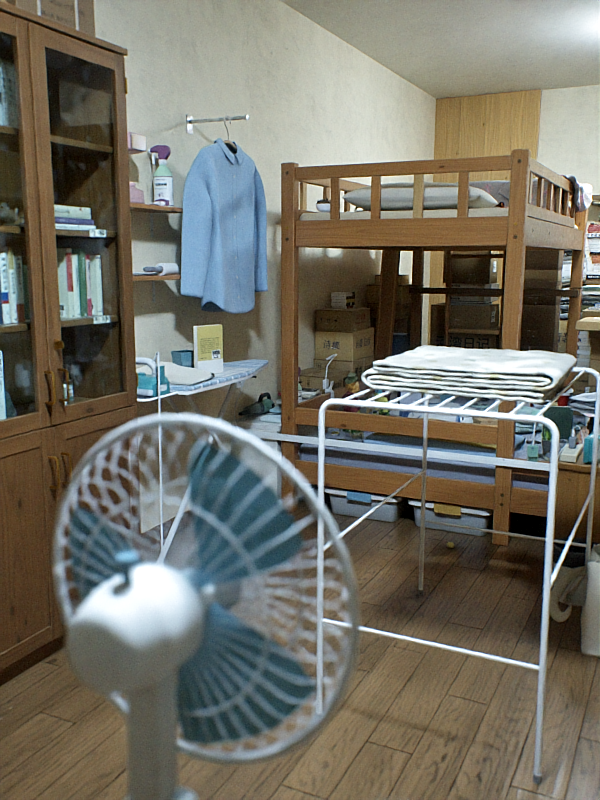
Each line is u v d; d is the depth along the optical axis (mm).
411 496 3824
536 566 3410
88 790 1975
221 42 3833
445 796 1956
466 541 3704
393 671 2536
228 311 3554
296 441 4011
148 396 2995
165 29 3438
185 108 3611
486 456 3703
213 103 3811
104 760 2090
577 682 2483
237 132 4026
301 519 4003
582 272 5260
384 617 2915
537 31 4894
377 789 1979
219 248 3441
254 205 3818
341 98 5130
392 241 3667
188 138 3649
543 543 3686
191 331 3793
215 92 3820
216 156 3451
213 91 3804
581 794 1971
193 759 2093
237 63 3976
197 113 3699
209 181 3404
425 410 1981
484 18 4627
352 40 5079
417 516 3883
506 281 3455
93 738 2184
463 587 3186
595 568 2615
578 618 2922
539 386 2058
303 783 2000
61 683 2463
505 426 3556
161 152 3330
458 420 4296
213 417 4034
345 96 5184
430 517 3852
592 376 4408
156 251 3498
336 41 4994
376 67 5621
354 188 4542
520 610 2982
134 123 3299
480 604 3031
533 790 1983
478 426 3627
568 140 6534
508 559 3486
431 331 5913
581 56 5497
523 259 3431
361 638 2754
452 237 3544
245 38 4026
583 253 5234
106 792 1967
